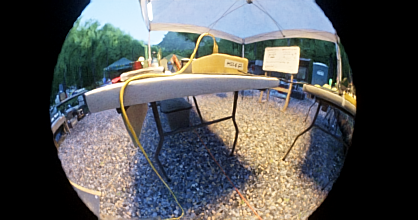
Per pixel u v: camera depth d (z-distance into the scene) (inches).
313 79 119.69
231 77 9.17
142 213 10.62
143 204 13.26
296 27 38.92
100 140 31.40
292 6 22.42
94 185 10.19
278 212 8.84
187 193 18.68
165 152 32.56
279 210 9.21
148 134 42.63
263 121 53.51
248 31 84.69
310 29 27.51
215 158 30.63
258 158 28.09
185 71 22.53
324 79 90.89
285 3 24.65
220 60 11.56
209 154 32.55
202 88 8.13
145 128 47.51
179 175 24.09
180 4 47.17
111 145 30.70
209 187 20.47
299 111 63.89
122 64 214.56
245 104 82.95
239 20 71.07
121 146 31.91
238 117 60.45
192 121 56.37
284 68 60.69
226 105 81.68
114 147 30.54
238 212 12.75
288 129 42.00
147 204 13.65
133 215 8.97
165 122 55.03
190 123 53.18
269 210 10.66
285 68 59.82
